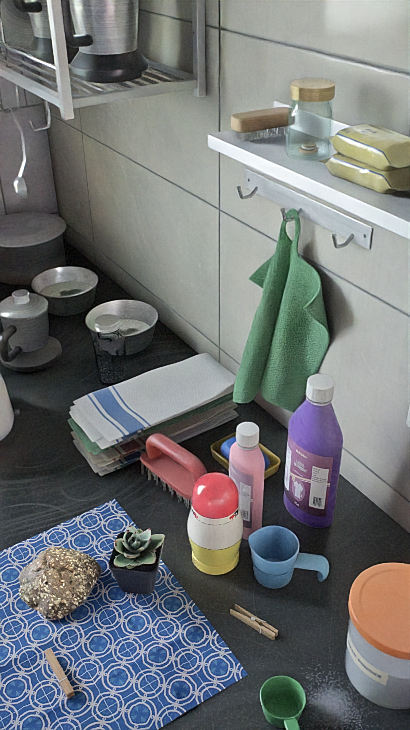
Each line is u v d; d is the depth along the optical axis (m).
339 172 0.845
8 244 1.747
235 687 0.898
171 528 1.122
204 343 1.500
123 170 1.568
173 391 1.291
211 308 1.424
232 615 0.986
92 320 1.568
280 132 0.999
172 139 1.342
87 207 1.821
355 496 1.176
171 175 1.390
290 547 1.036
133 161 1.514
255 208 1.181
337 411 1.166
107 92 1.109
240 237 1.249
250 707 0.875
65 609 0.977
